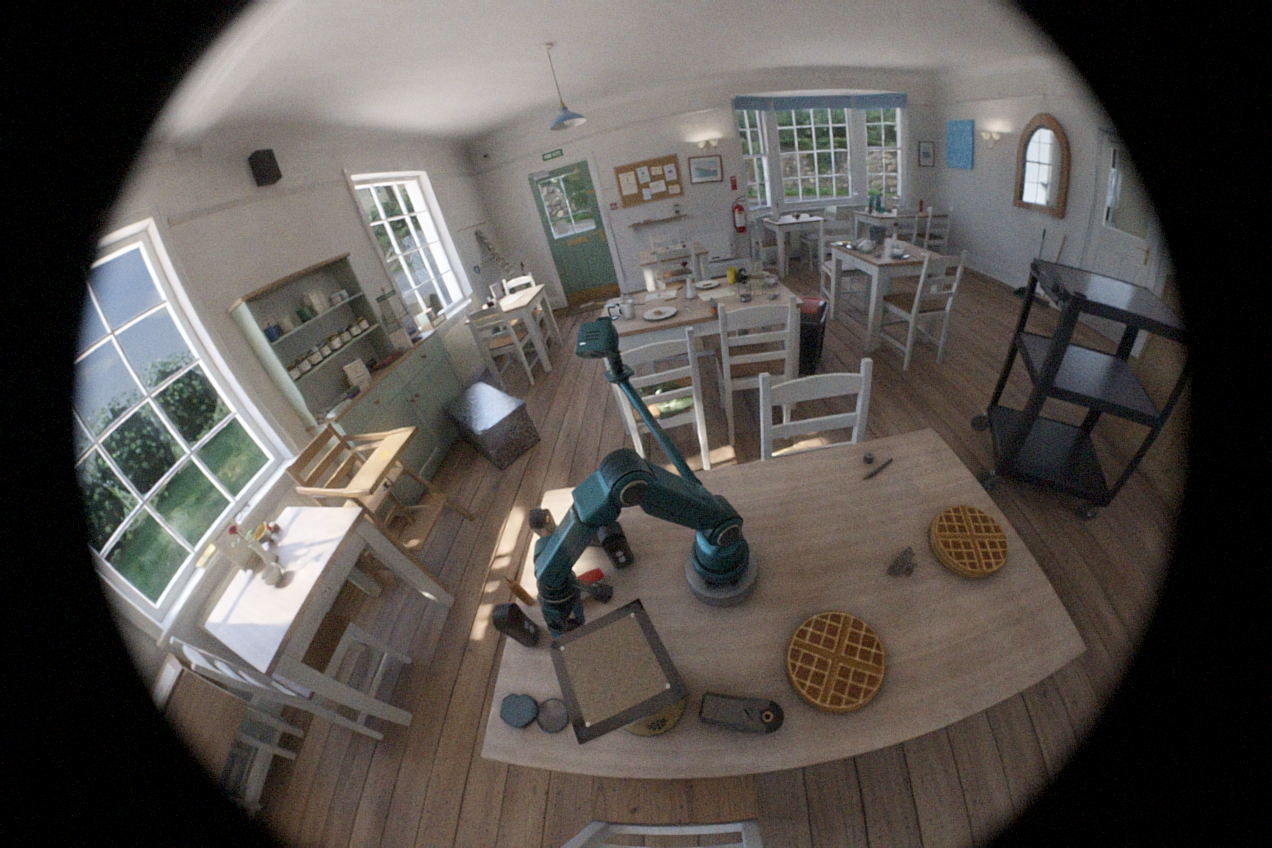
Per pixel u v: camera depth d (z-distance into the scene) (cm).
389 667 124.7
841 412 201.7
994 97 203.3
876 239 242.5
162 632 58.2
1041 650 31.8
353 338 203.1
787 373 171.0
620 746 44.5
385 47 112.7
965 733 60.3
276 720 82.6
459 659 127.0
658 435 73.8
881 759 66.4
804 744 38.3
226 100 68.9
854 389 96.1
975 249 337.5
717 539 52.6
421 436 236.6
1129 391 65.6
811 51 248.3
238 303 115.7
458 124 290.8
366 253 227.6
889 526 64.5
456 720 104.0
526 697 52.9
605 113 365.2
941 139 321.8
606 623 41.8
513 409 228.5
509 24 139.8
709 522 49.2
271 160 126.2
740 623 58.3
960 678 36.3
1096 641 53.3
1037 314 231.0
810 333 219.6
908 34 171.3
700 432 171.4
